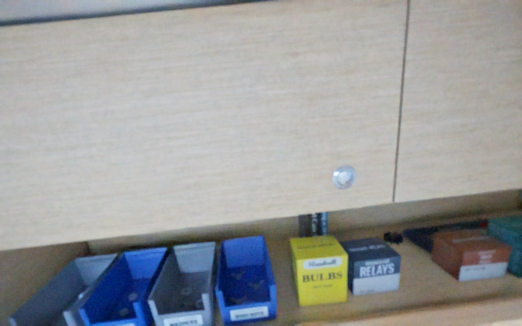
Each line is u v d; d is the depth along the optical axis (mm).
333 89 298
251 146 312
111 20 263
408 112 311
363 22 278
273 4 268
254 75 288
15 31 261
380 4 274
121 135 299
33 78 275
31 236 330
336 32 279
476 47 293
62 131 293
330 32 279
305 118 306
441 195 349
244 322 491
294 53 283
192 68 282
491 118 320
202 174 319
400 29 282
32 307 505
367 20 278
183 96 290
